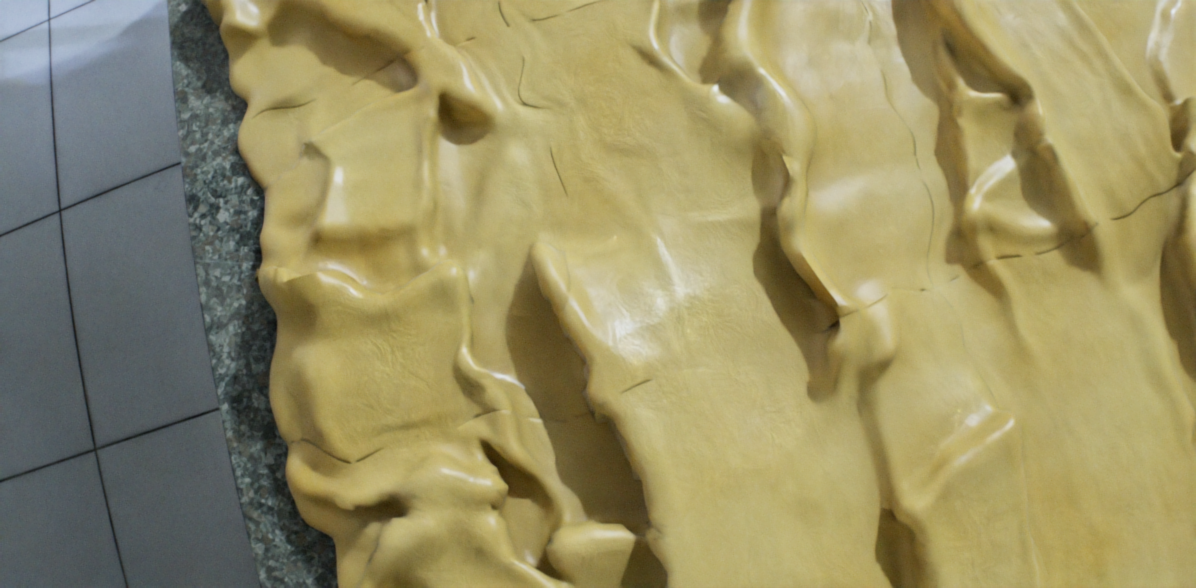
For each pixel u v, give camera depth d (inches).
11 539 44.75
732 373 15.05
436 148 16.43
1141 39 18.21
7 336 48.25
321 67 16.96
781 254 15.98
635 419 14.09
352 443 14.43
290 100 16.74
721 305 15.37
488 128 16.69
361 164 15.99
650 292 15.20
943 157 17.07
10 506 45.31
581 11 17.19
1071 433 15.27
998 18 17.39
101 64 53.83
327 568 14.89
